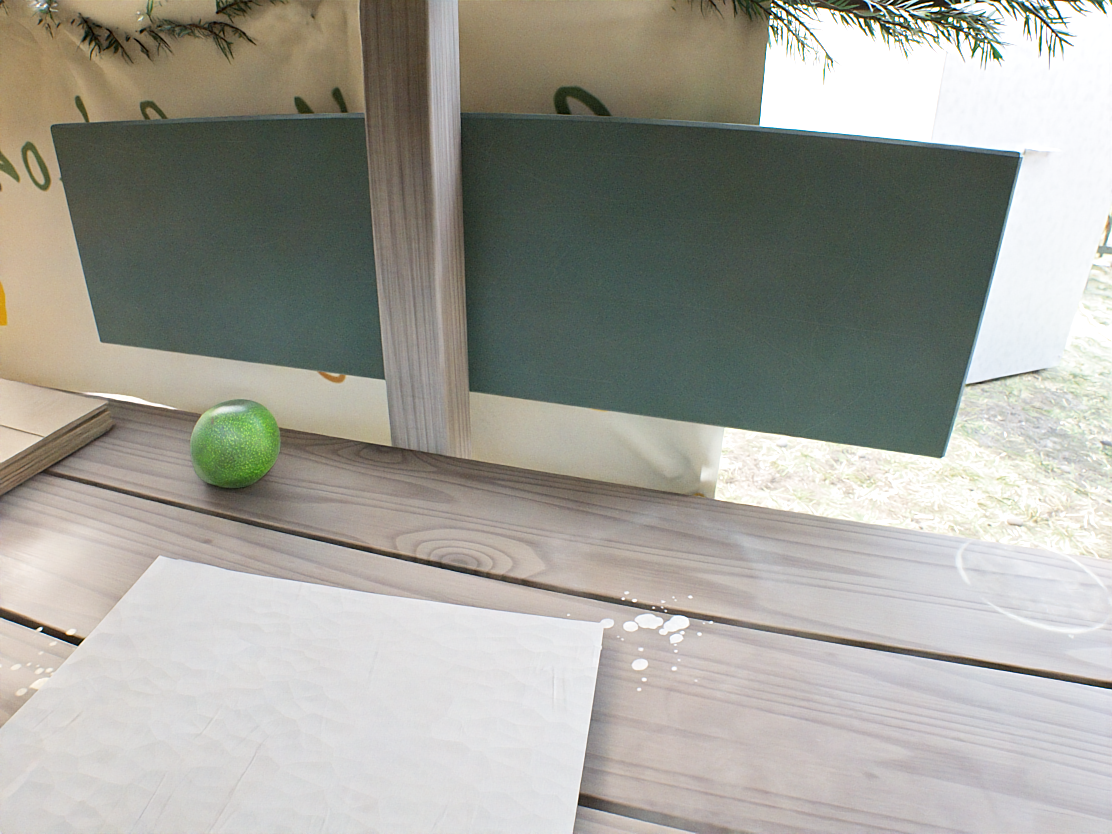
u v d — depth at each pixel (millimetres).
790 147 486
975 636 421
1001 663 401
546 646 408
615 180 533
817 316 533
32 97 750
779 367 560
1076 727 357
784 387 566
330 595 443
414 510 545
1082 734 352
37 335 906
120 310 738
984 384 1488
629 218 543
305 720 357
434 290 556
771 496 1104
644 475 727
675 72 529
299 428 820
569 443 735
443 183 531
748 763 347
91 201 685
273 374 800
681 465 704
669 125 503
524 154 543
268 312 680
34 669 390
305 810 311
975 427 1310
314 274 646
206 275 683
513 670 392
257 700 368
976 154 450
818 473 1163
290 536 513
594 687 381
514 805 317
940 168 461
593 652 404
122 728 345
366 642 408
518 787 325
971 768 338
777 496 1104
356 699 371
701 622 439
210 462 516
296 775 328
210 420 513
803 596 459
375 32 477
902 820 314
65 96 737
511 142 542
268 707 364
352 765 334
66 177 681
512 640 412
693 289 553
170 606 428
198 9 623
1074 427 1313
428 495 563
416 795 321
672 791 334
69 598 445
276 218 631
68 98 740
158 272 699
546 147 536
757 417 584
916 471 1168
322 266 640
